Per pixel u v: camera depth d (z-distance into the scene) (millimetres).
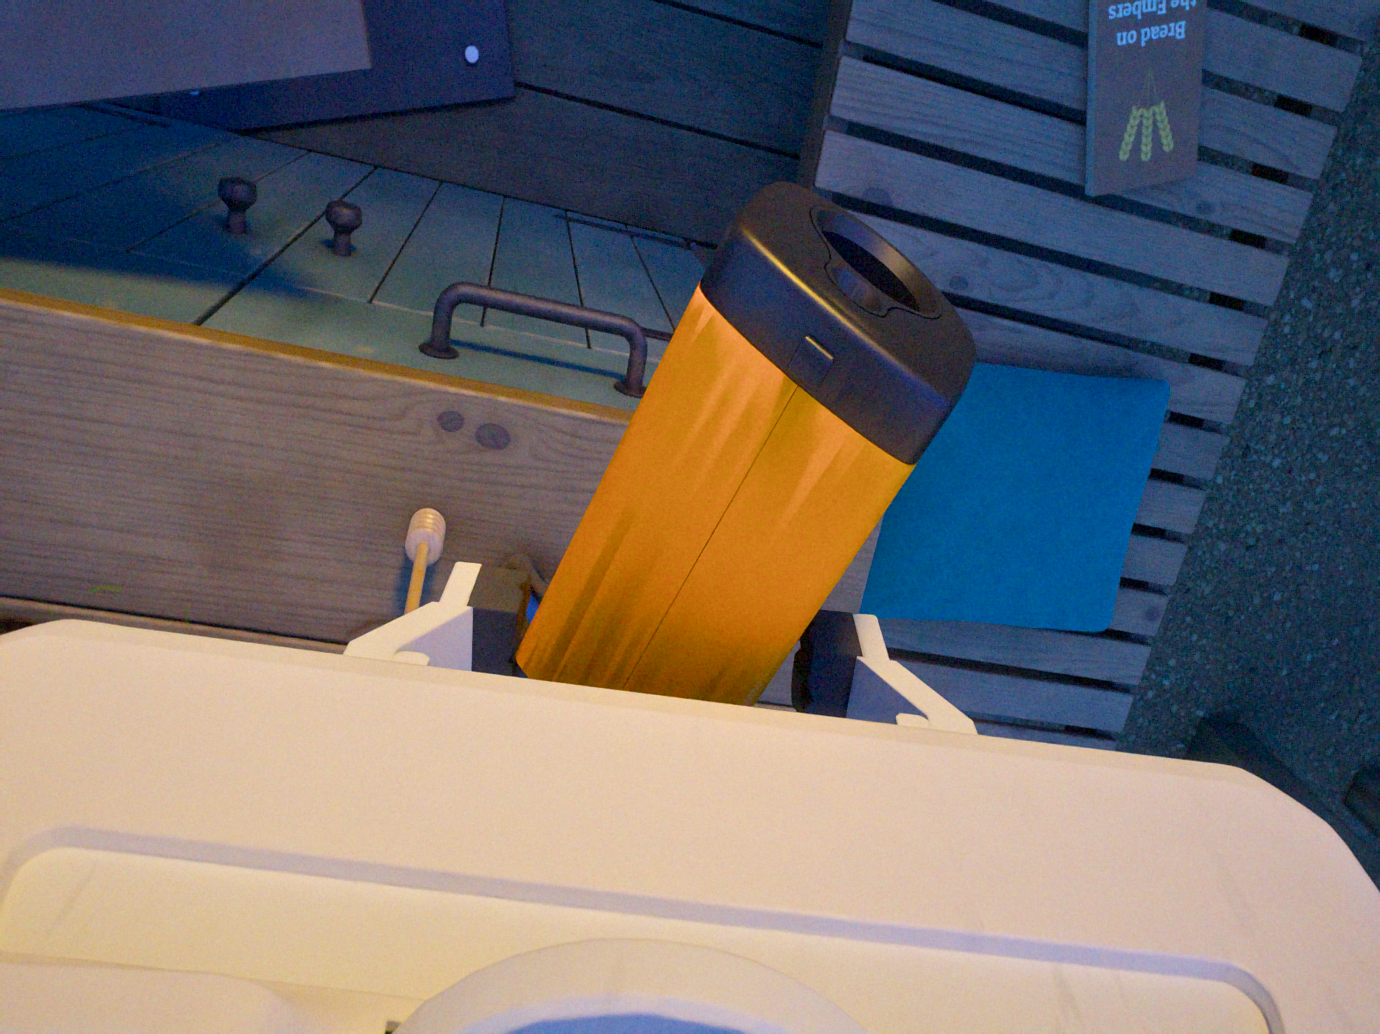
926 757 142
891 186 1107
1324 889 129
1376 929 124
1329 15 1115
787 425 143
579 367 687
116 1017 81
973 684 1340
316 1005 92
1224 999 115
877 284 172
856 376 138
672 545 157
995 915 118
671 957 89
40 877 108
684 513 154
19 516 531
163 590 556
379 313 686
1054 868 126
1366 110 1501
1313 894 128
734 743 139
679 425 151
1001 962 116
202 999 83
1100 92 1087
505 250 981
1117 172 1120
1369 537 1760
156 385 519
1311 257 1567
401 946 107
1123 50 1076
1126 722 1815
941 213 1125
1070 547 1177
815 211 160
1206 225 1524
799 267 139
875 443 141
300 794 120
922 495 1143
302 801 119
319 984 102
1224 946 119
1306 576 1768
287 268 733
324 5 519
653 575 160
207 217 811
